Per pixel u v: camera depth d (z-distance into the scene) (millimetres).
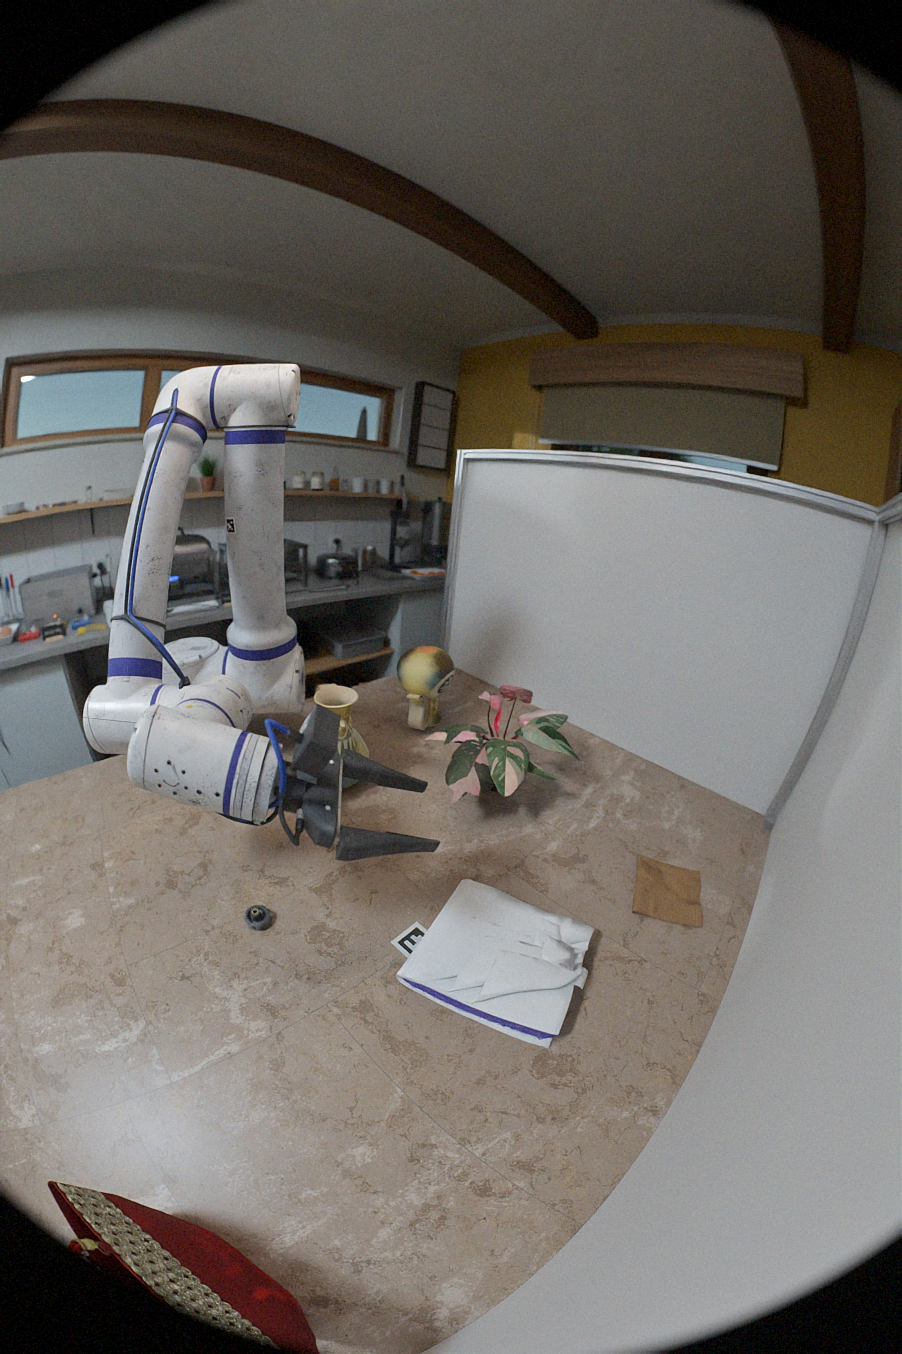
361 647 2155
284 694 812
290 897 578
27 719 896
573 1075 351
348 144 532
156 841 599
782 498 714
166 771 329
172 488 479
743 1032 291
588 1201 174
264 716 1087
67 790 621
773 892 539
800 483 1406
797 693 781
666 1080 326
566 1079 346
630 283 1321
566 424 2097
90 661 1468
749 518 781
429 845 443
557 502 1130
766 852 750
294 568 2248
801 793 692
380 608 2335
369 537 2574
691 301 1318
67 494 1147
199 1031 319
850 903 258
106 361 1061
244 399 519
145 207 520
